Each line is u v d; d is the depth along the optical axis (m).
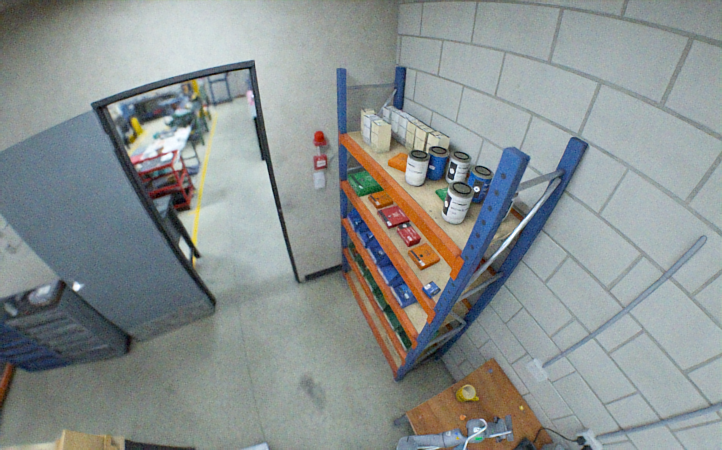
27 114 0.694
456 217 0.861
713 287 0.298
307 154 1.683
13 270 1.016
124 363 1.668
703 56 0.233
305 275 2.498
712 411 0.244
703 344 0.309
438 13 1.009
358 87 1.383
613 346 0.600
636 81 0.409
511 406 1.029
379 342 1.934
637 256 0.515
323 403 1.658
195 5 0.865
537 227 0.835
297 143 1.600
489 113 0.971
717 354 0.269
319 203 1.998
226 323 2.139
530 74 0.726
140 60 0.897
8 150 0.643
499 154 0.989
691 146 0.321
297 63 1.274
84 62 0.748
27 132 0.735
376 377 1.824
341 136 1.514
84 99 0.844
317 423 1.538
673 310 0.403
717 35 0.190
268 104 1.360
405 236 1.286
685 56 0.270
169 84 1.069
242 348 1.967
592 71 0.519
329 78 1.406
